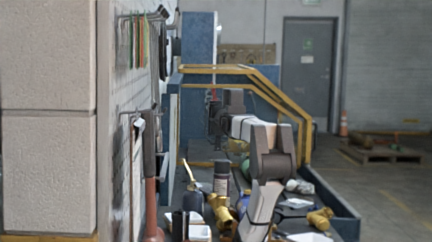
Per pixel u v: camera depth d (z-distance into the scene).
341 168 7.591
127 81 1.223
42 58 0.912
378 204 5.818
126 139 1.237
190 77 4.361
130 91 1.289
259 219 1.399
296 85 10.976
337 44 10.636
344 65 10.588
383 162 7.916
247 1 10.696
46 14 0.901
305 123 3.360
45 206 0.946
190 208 2.096
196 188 2.105
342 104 10.692
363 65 10.604
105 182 0.973
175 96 2.971
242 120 1.466
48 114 0.928
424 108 10.588
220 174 2.150
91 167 0.932
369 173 7.293
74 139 0.925
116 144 1.061
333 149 9.050
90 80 0.910
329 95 10.908
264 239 1.433
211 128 1.713
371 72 10.601
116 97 1.046
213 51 4.319
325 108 10.984
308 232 1.963
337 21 10.578
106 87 0.949
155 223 1.295
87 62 0.905
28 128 0.930
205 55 4.327
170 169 2.406
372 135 10.593
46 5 0.899
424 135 10.643
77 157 0.929
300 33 10.832
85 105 0.916
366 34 10.536
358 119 10.721
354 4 10.494
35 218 0.951
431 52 10.459
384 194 6.223
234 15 10.755
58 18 0.900
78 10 0.895
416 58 10.502
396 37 10.484
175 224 1.590
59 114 0.926
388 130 10.704
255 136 1.312
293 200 2.565
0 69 0.921
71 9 0.896
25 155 0.937
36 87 0.919
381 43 10.522
